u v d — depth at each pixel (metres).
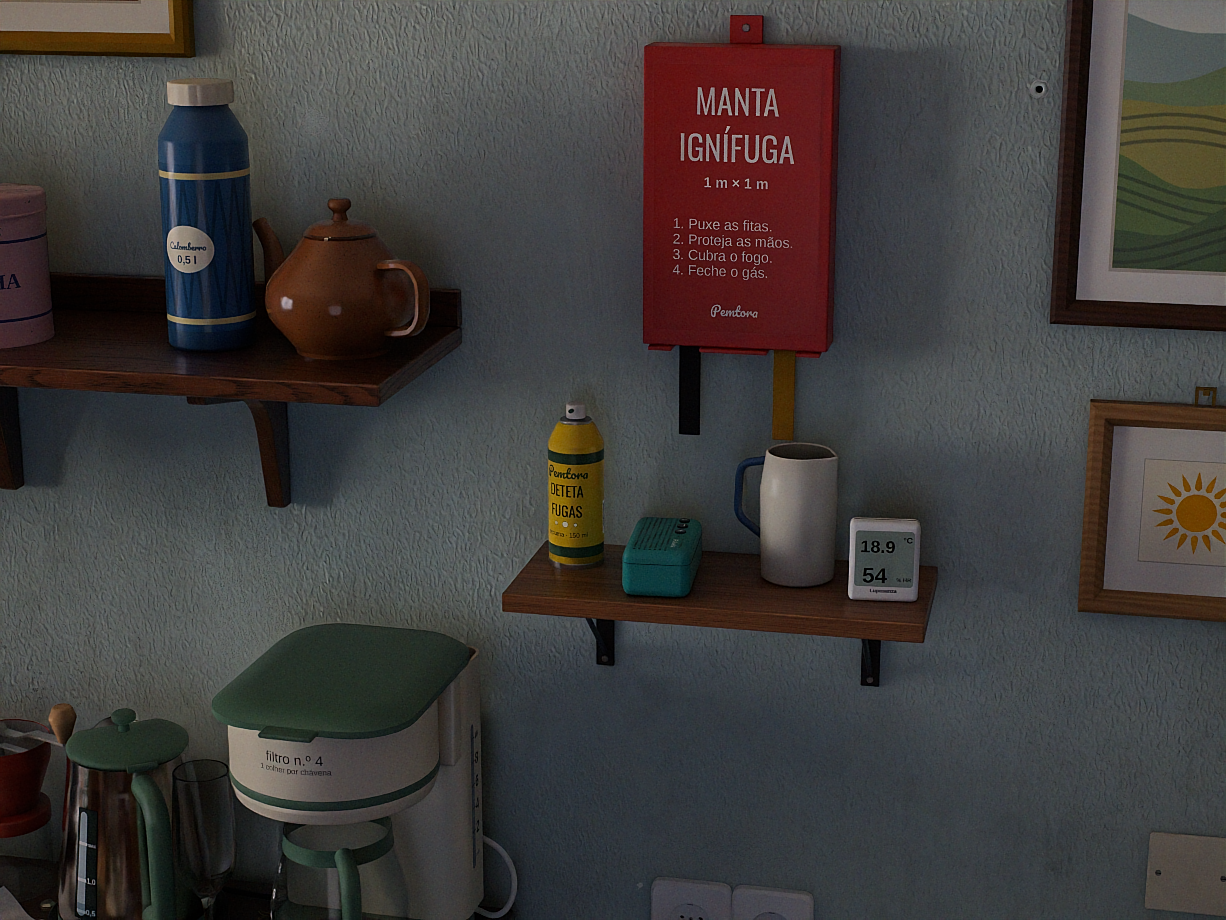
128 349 1.942
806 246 1.906
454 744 1.991
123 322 2.056
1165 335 1.905
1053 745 2.028
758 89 1.879
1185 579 1.951
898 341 1.959
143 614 2.205
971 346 1.945
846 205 1.936
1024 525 1.978
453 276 2.035
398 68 1.993
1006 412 1.954
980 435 1.965
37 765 2.152
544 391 2.046
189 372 1.854
